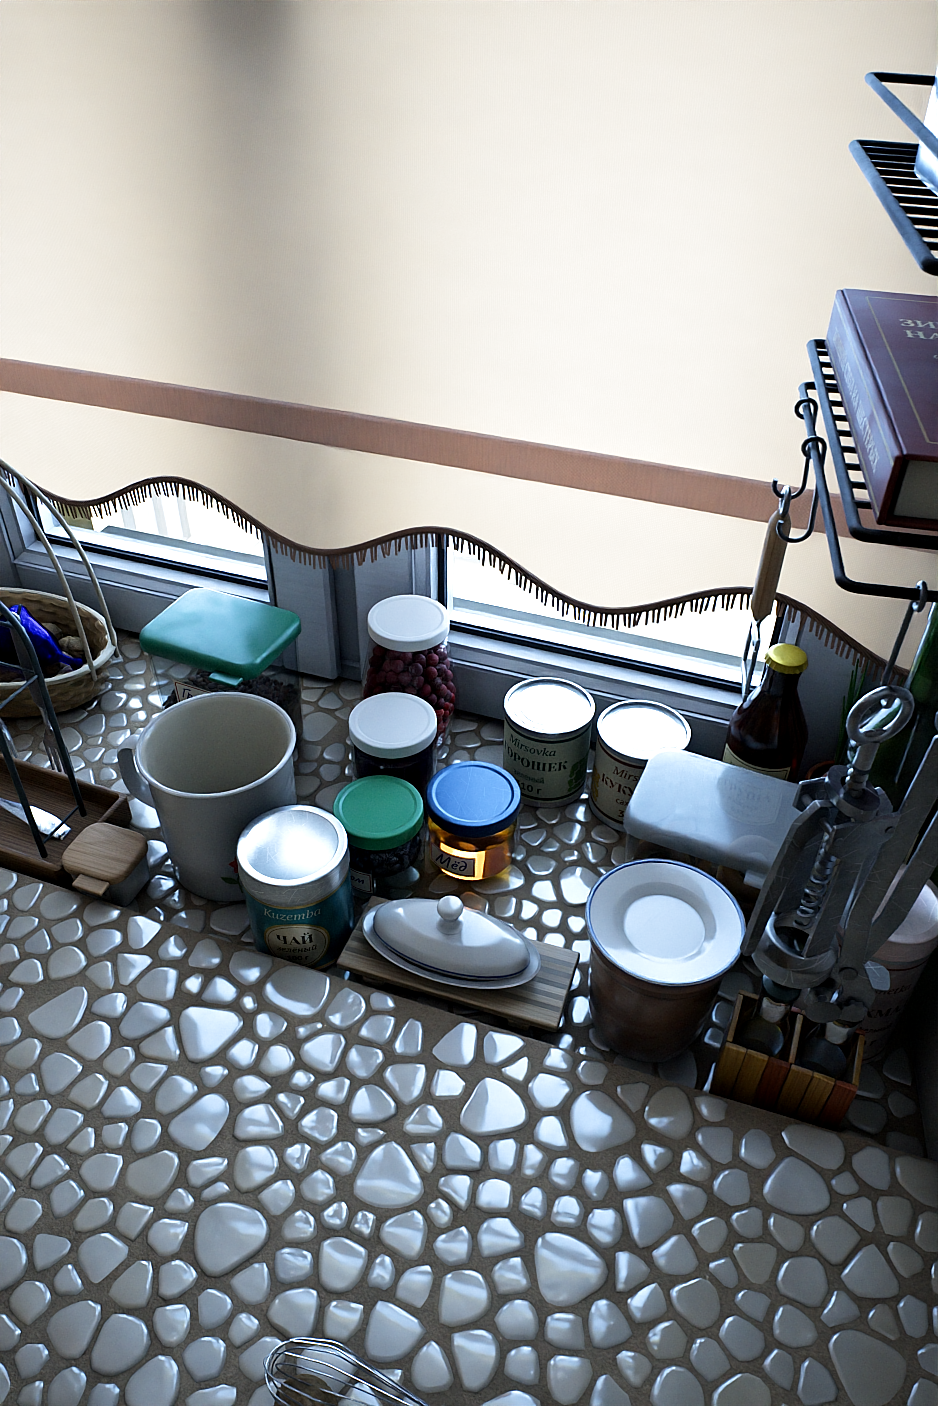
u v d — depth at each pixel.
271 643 0.823
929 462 0.341
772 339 0.598
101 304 0.740
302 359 0.712
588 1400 0.508
